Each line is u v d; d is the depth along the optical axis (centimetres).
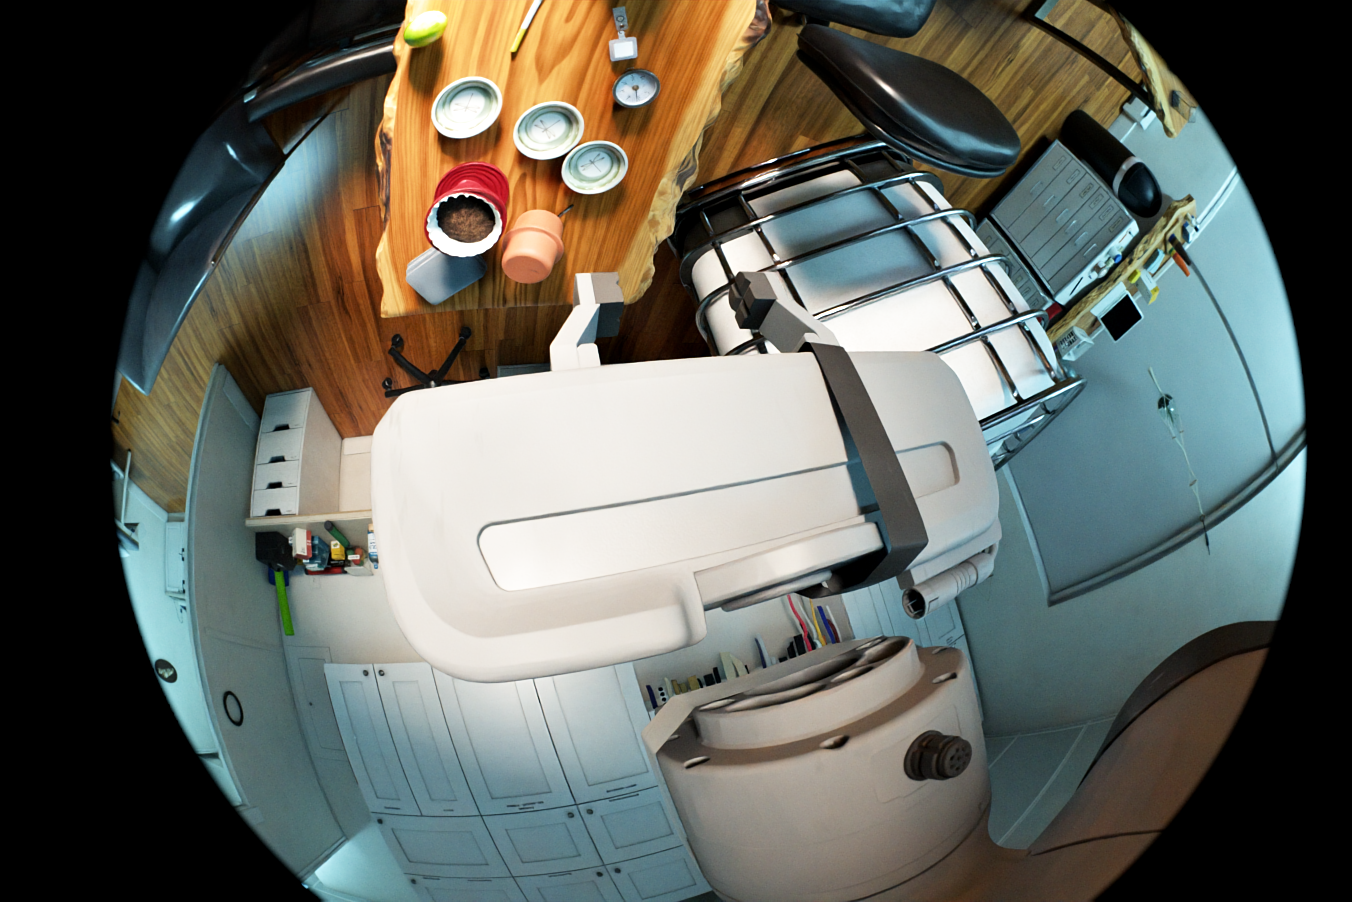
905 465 13.1
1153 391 138.5
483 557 8.6
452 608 7.4
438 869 89.0
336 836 77.7
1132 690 126.1
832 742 7.0
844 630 234.9
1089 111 99.6
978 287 103.3
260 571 129.7
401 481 8.3
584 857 123.5
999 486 238.3
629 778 153.3
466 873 94.6
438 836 101.8
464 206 46.0
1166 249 100.0
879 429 12.3
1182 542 119.1
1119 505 163.6
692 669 226.4
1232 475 85.5
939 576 13.1
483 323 173.5
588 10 30.5
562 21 31.0
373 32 40.9
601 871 121.4
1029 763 152.6
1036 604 208.4
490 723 144.5
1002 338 97.6
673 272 183.9
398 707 128.5
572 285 77.0
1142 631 131.6
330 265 107.7
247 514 126.3
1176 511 124.9
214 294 73.8
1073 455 194.0
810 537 9.4
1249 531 66.3
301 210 80.1
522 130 44.1
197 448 82.8
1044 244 147.7
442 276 59.2
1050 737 164.9
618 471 10.3
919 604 13.3
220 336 91.3
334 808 95.0
